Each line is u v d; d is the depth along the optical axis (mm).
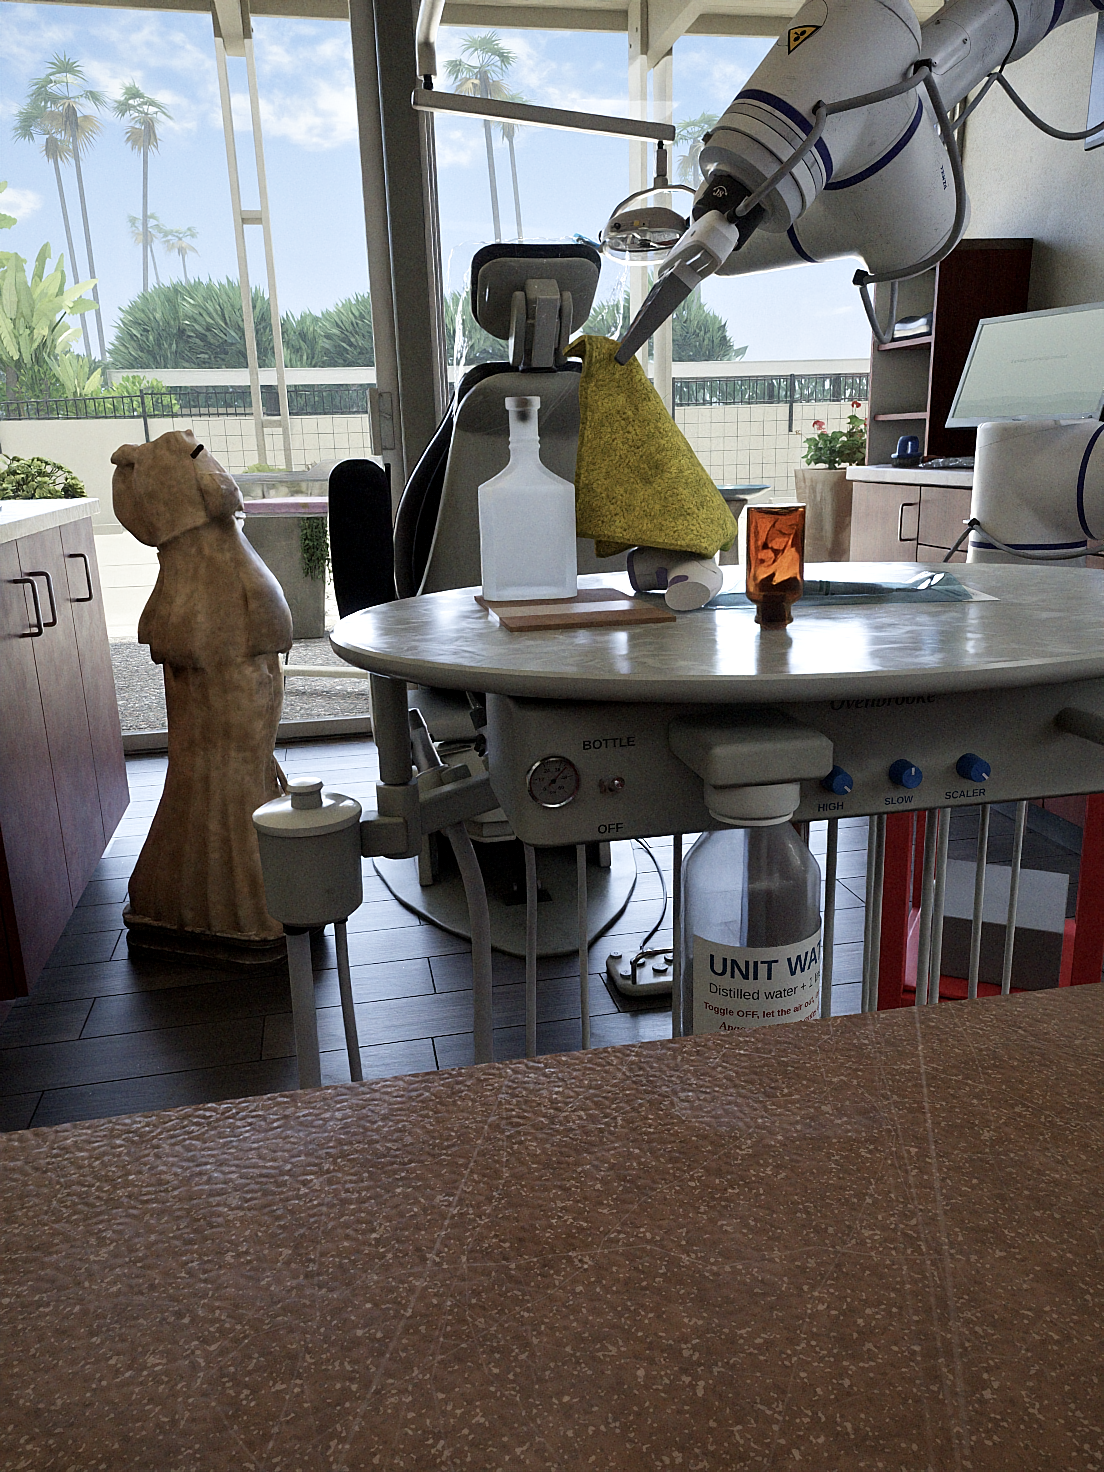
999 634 746
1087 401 2851
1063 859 2585
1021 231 3455
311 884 825
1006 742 779
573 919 2305
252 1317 102
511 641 775
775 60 880
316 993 2057
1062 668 661
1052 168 3298
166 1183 121
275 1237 112
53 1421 92
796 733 671
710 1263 107
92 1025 1971
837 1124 127
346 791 3239
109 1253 111
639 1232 111
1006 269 3409
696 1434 89
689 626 814
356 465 1776
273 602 2051
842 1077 136
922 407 3875
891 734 759
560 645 755
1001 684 653
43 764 2070
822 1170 119
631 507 931
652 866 2610
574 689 659
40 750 2058
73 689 2353
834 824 1008
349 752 3646
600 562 2000
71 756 2287
